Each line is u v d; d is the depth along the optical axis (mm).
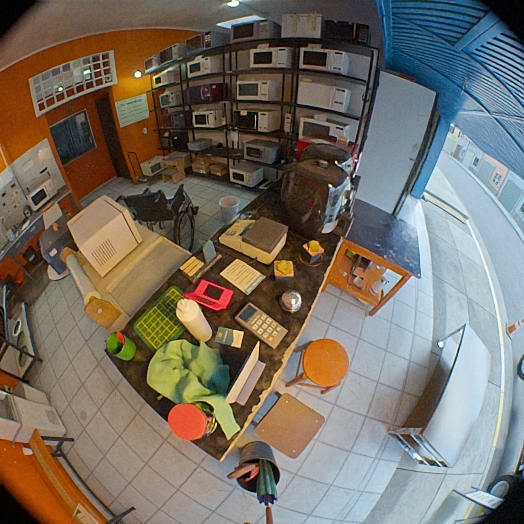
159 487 616
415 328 1522
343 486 666
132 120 2568
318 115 1735
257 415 1125
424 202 3399
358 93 1559
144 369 491
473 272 2012
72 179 2730
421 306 1686
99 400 1002
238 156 2747
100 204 930
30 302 1450
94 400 986
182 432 285
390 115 1512
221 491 683
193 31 2087
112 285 843
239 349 564
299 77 1755
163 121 2788
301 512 541
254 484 584
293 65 1450
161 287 701
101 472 533
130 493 488
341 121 1946
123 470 632
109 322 695
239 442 978
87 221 818
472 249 2421
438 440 504
